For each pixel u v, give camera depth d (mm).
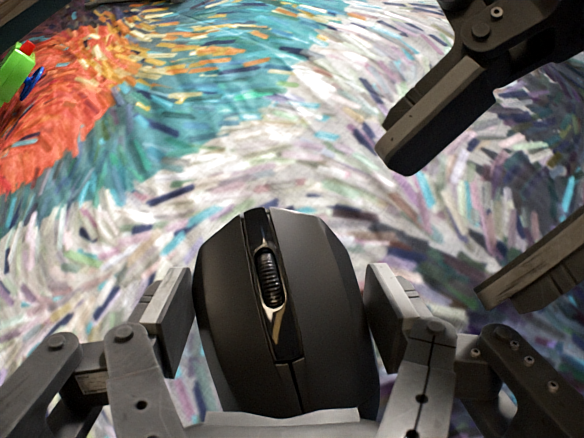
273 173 342
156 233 323
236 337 108
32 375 64
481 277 282
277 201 328
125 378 61
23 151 392
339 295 113
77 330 287
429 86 87
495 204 310
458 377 80
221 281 117
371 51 411
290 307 108
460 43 81
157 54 442
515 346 72
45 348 73
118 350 76
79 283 307
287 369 102
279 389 101
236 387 105
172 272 116
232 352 107
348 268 121
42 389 60
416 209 314
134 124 387
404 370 64
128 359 73
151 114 391
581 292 264
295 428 58
